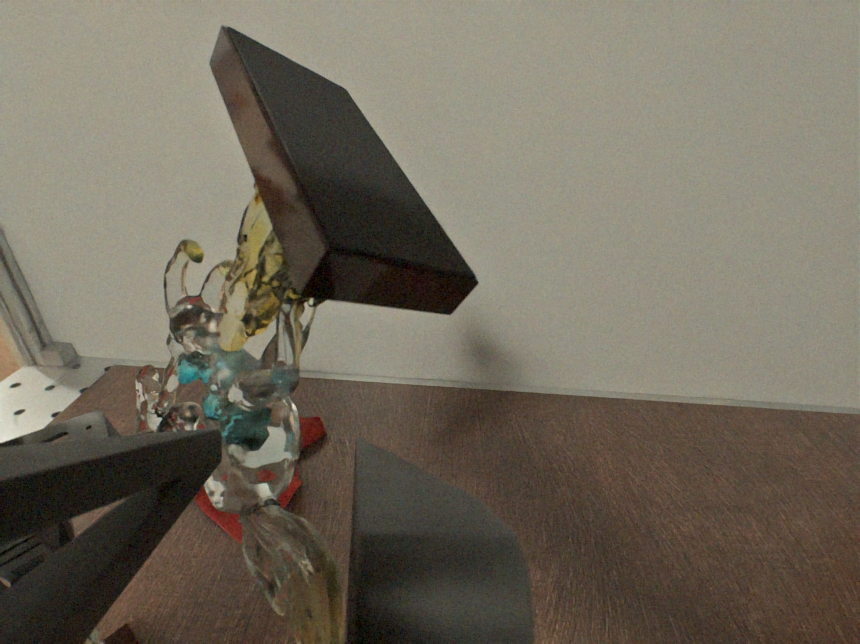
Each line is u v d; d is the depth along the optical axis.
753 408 0.662
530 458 0.554
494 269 0.584
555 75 0.466
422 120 0.495
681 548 0.458
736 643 0.382
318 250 0.071
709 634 0.388
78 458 0.074
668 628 0.390
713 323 0.612
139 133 0.515
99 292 0.629
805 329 0.610
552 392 0.672
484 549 0.050
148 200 0.556
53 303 0.642
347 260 0.072
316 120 0.103
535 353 0.650
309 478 0.510
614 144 0.499
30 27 0.464
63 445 0.081
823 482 0.544
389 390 0.655
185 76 0.482
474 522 0.057
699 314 0.606
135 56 0.474
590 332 0.628
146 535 0.092
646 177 0.516
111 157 0.530
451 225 0.556
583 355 0.649
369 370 0.680
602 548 0.453
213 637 0.366
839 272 0.566
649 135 0.492
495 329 0.632
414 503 0.064
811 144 0.490
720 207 0.530
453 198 0.538
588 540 0.460
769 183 0.513
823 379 0.652
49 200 0.561
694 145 0.496
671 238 0.552
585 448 0.573
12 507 0.061
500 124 0.493
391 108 0.490
